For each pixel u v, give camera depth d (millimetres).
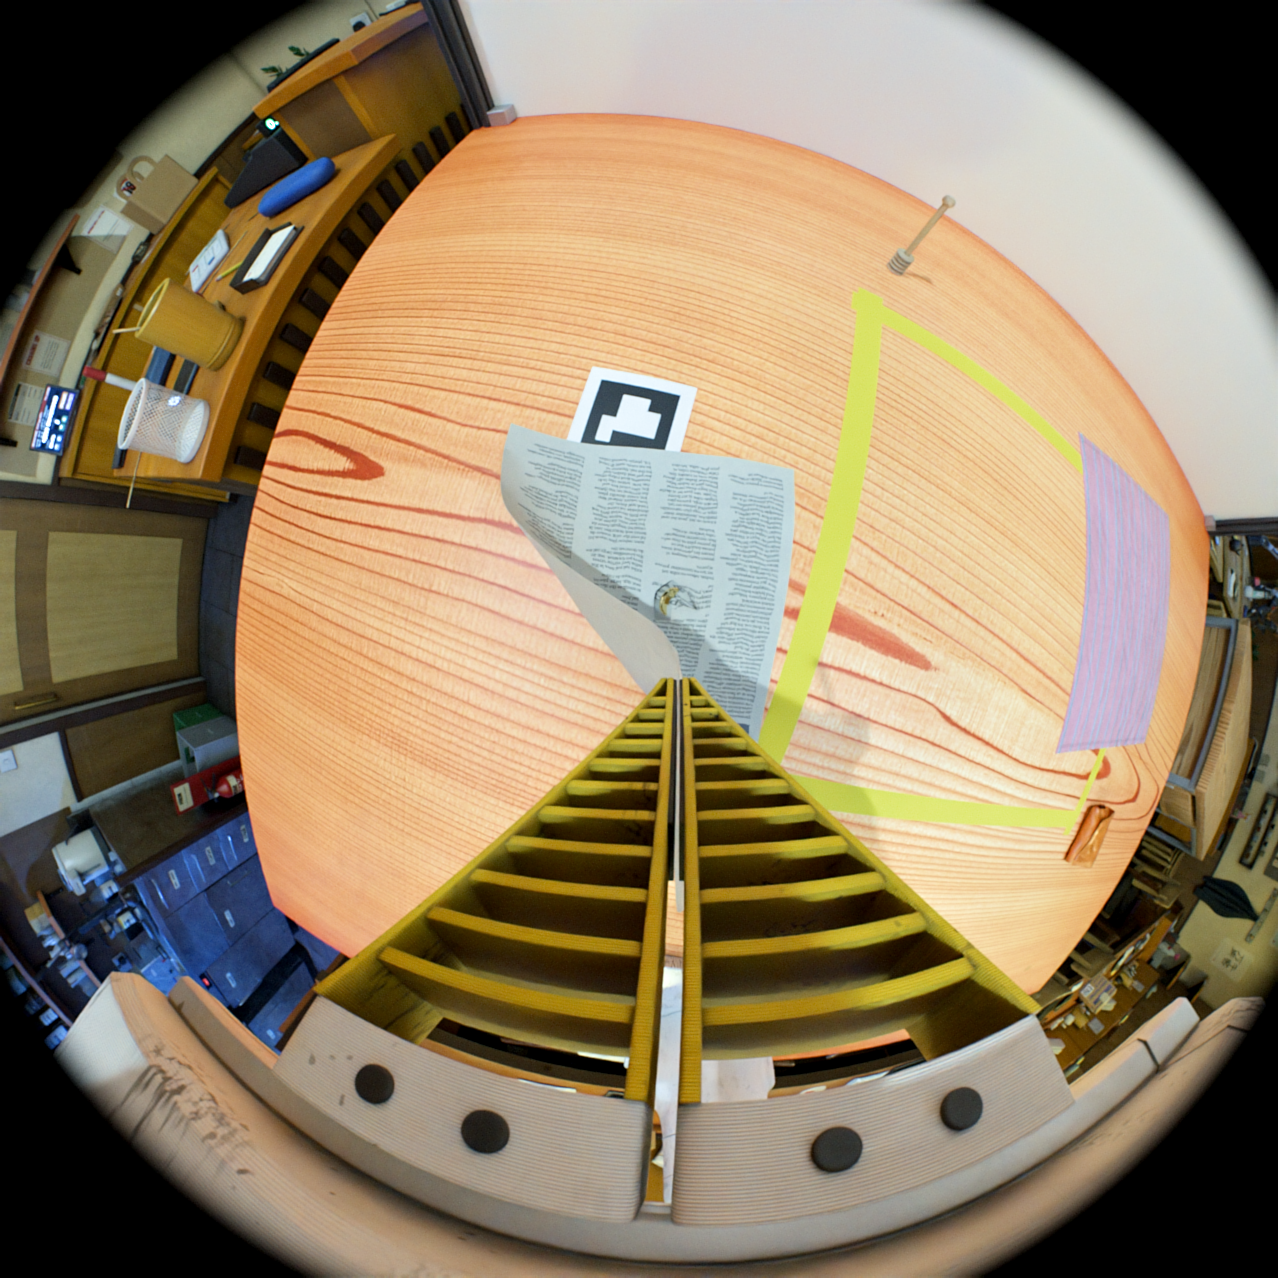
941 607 254
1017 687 261
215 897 820
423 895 296
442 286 226
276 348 256
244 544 1135
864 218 204
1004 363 220
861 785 273
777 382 237
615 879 52
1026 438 230
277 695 275
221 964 706
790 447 243
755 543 244
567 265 225
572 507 236
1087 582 244
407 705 271
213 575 1154
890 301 220
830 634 259
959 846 282
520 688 267
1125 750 269
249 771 289
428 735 273
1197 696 285
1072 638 253
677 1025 274
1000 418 230
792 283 223
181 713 1028
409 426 244
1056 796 276
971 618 254
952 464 239
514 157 197
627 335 234
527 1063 574
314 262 227
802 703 265
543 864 53
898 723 266
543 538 210
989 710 264
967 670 260
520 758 274
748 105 144
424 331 233
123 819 524
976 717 265
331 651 267
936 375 229
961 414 232
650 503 245
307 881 305
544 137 191
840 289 221
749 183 203
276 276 184
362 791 283
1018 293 201
